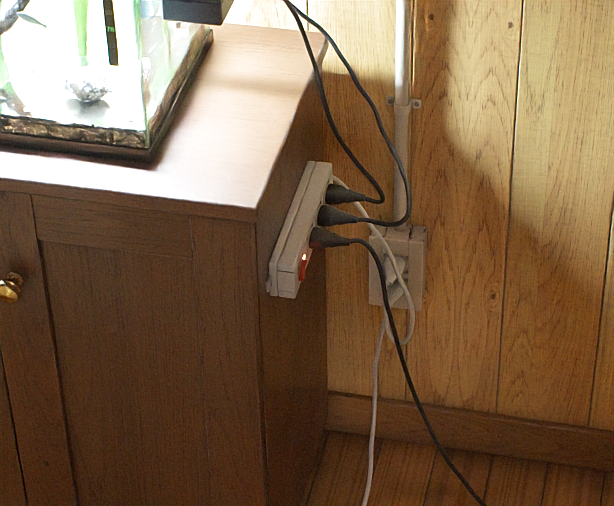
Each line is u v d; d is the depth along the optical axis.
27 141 2.001
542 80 2.200
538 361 2.494
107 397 2.183
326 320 2.494
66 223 2.006
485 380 2.540
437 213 2.370
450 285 2.443
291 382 2.294
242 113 2.055
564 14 2.135
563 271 2.383
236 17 2.246
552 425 2.553
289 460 2.351
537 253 2.373
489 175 2.311
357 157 2.341
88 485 2.296
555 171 2.282
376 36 2.215
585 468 2.590
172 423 2.186
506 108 2.239
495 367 2.520
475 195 2.336
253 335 2.049
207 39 2.151
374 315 2.510
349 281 2.481
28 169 1.977
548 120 2.236
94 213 1.986
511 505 2.535
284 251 2.066
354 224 2.414
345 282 2.484
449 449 2.625
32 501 2.330
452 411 2.580
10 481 2.315
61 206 1.991
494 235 2.371
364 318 2.518
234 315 2.036
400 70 2.213
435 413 2.587
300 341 2.319
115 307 2.082
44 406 2.208
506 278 2.413
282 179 2.074
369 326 2.526
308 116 2.179
